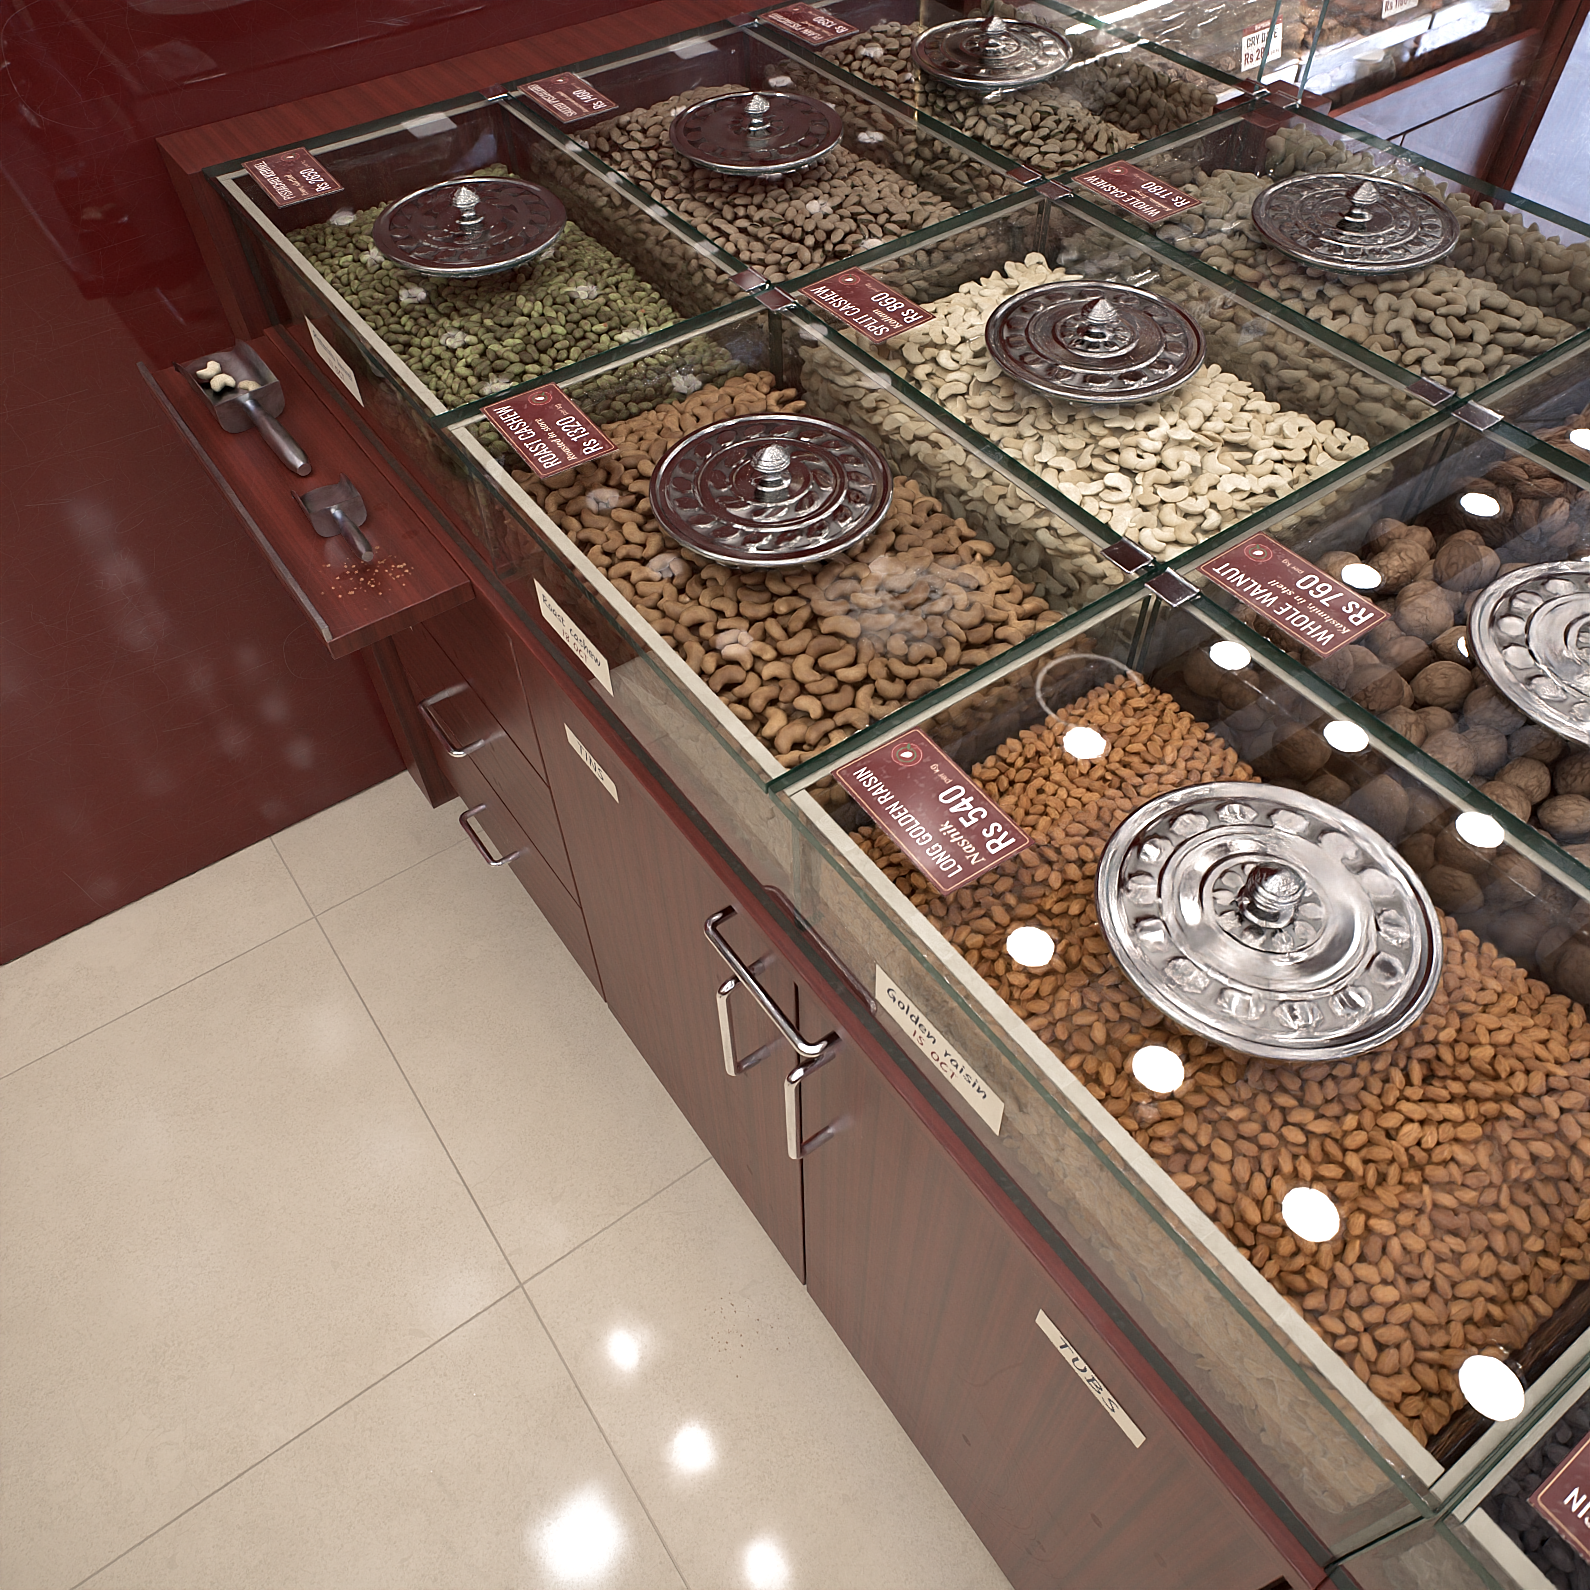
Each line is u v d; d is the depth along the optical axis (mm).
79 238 1216
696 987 1105
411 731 1744
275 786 1785
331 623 996
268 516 1083
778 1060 986
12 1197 1504
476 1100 1569
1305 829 642
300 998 1668
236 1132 1550
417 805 1874
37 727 1514
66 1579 1256
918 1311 987
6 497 1327
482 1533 1271
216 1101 1577
